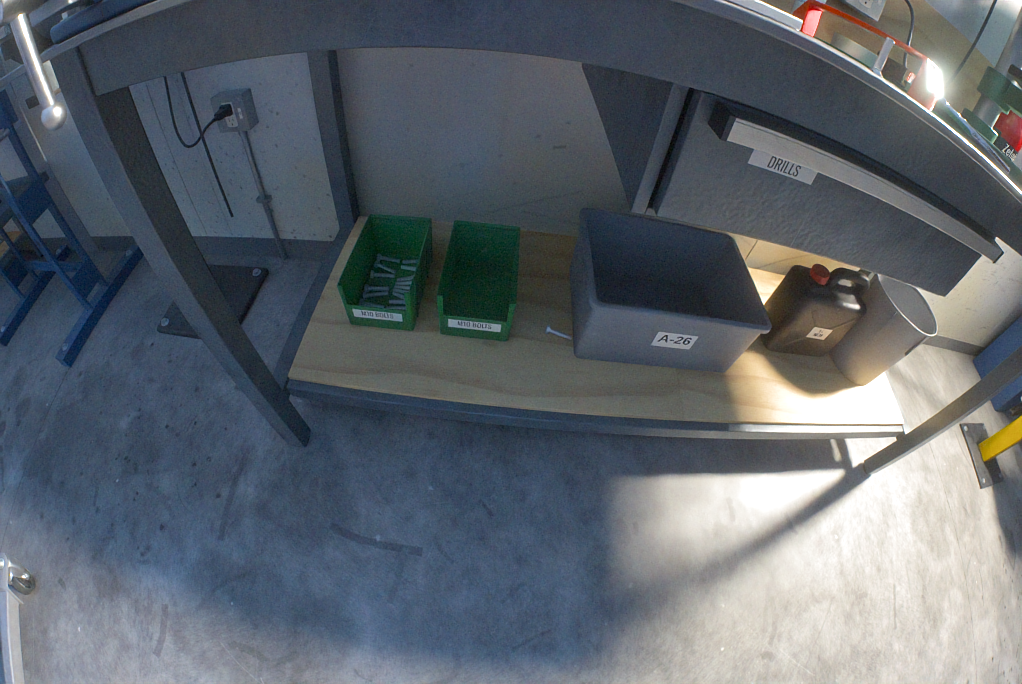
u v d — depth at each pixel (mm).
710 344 764
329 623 658
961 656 457
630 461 929
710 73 217
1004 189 188
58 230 1155
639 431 783
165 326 1027
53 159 866
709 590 734
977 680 371
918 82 186
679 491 885
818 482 893
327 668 599
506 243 934
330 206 1093
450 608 707
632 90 358
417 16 209
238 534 740
